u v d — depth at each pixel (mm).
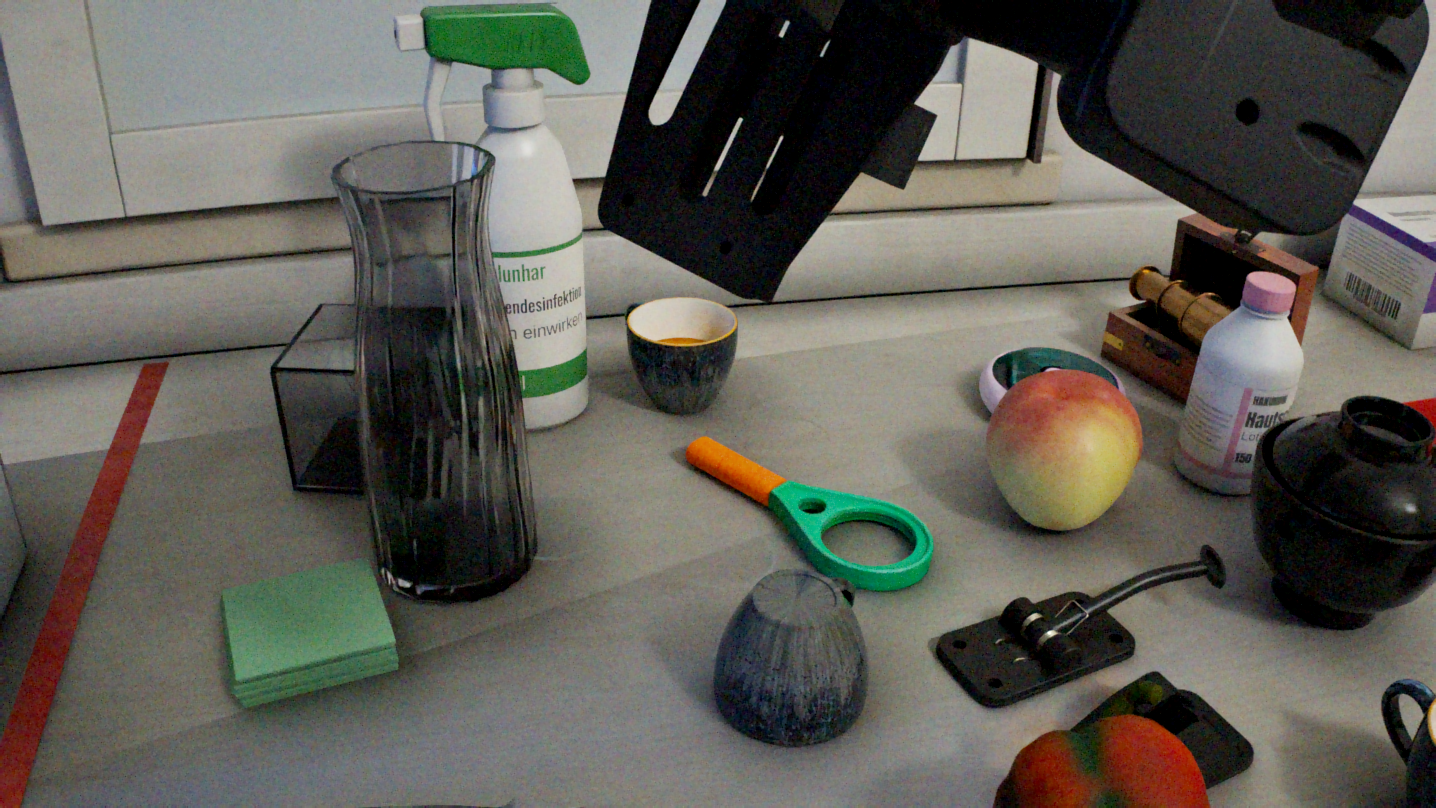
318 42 676
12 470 635
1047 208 839
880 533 597
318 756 461
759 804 445
